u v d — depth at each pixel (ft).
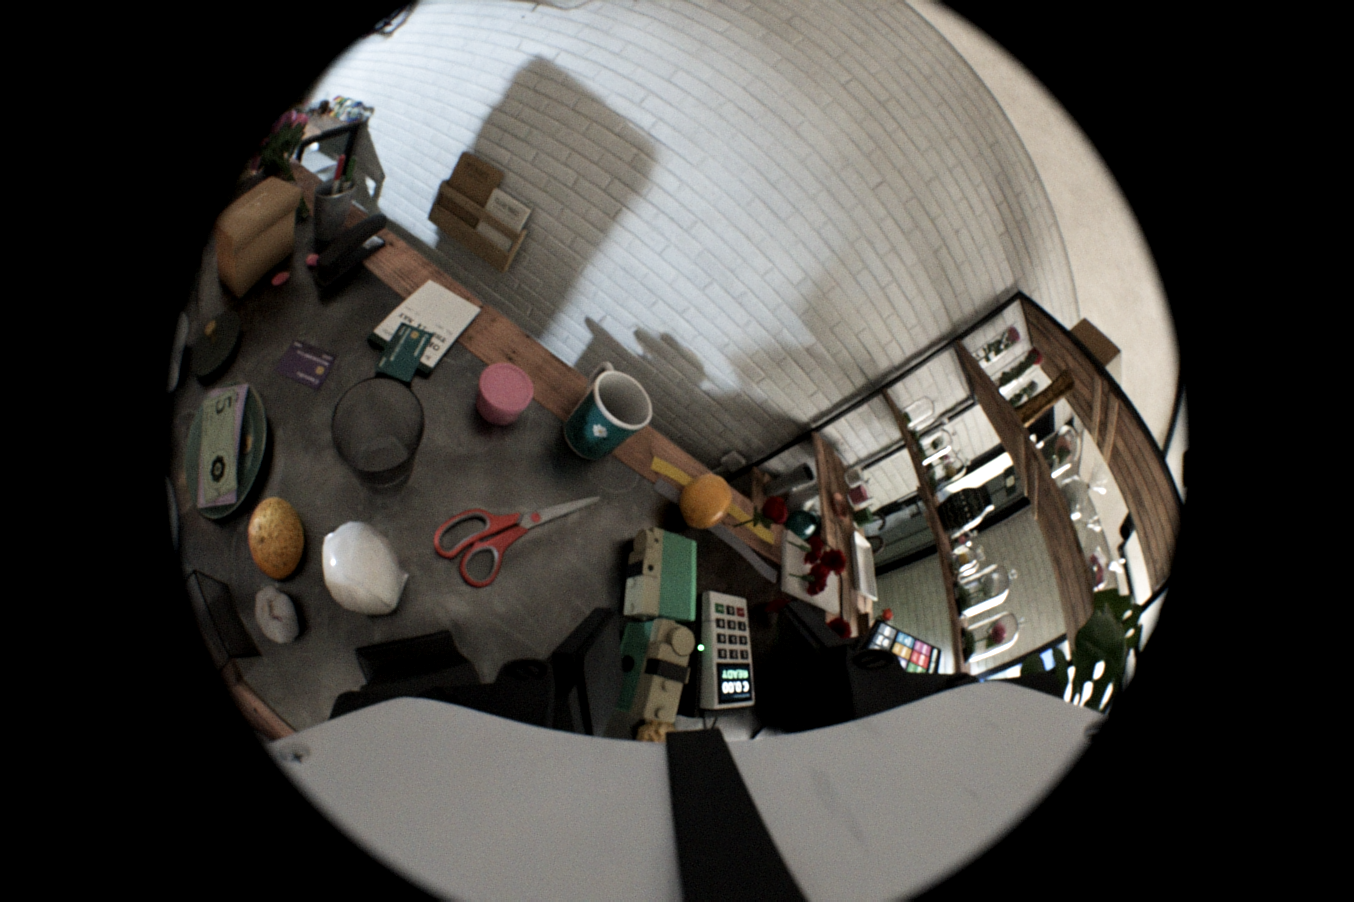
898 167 2.061
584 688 0.204
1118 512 1.743
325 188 0.607
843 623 1.953
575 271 3.703
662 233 3.231
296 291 0.655
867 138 1.952
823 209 2.670
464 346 1.263
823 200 2.599
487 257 3.469
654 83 1.965
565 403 1.514
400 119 1.860
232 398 0.337
